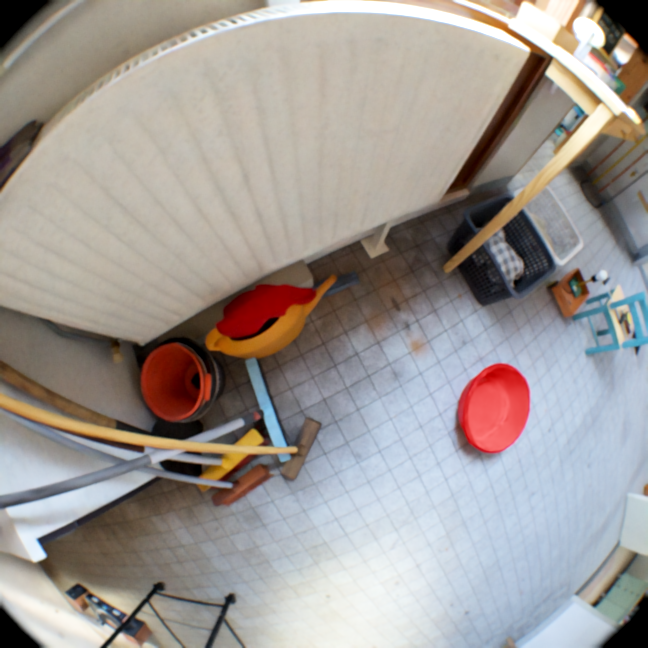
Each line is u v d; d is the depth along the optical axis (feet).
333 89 0.928
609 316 2.709
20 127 0.319
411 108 1.220
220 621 1.931
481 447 2.854
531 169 4.371
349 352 3.543
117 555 2.723
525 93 1.579
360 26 0.583
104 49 0.346
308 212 1.943
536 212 4.097
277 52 0.648
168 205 1.159
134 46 0.438
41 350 1.395
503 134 2.433
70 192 0.673
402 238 3.865
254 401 3.413
